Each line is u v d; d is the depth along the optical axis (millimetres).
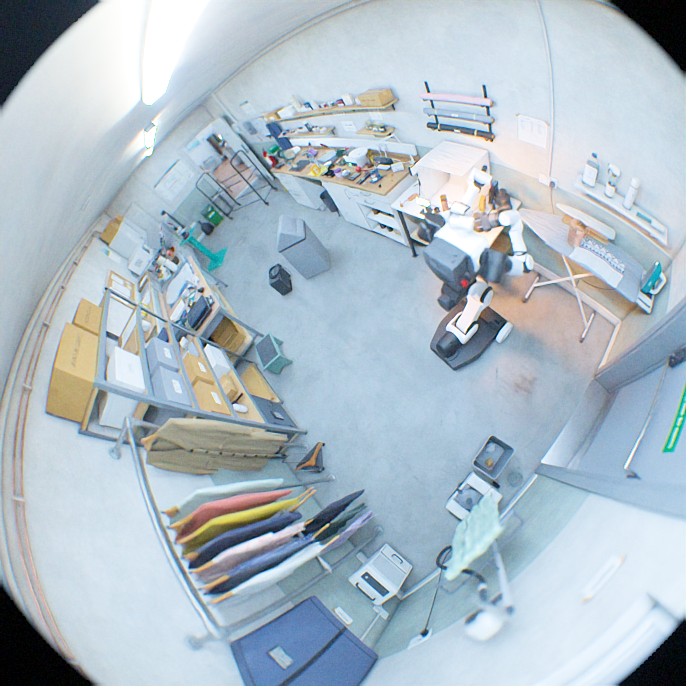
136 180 3549
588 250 1234
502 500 1676
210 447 1382
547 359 1910
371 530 1991
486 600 512
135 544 683
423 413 2216
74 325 973
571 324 1893
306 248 2874
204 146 7449
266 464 2254
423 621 918
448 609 880
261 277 3806
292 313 3251
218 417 1604
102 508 674
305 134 2630
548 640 233
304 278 3395
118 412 1098
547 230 1410
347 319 2882
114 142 608
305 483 1897
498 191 1520
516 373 1997
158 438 1084
